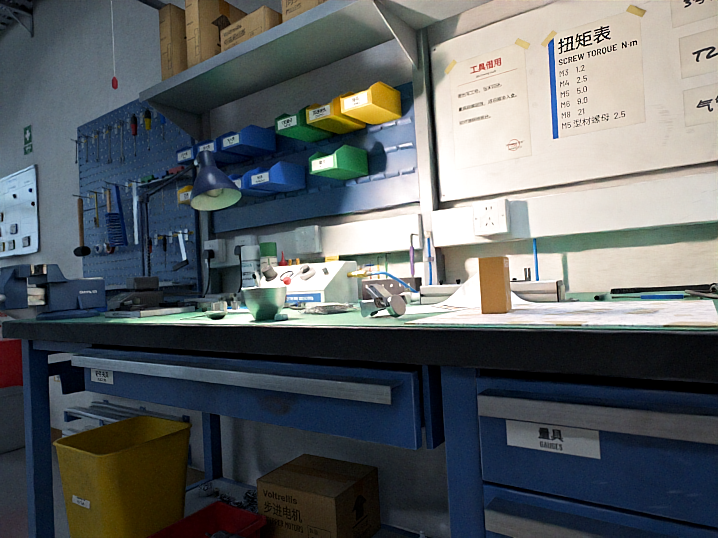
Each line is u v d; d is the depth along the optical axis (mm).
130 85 2346
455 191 1339
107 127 2431
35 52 2955
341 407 706
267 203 1754
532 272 1254
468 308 816
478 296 940
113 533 1250
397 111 1399
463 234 1283
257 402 808
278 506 1342
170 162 2126
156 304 1613
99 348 1119
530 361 531
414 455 1460
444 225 1314
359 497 1334
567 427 526
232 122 1921
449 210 1305
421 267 1440
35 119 2965
